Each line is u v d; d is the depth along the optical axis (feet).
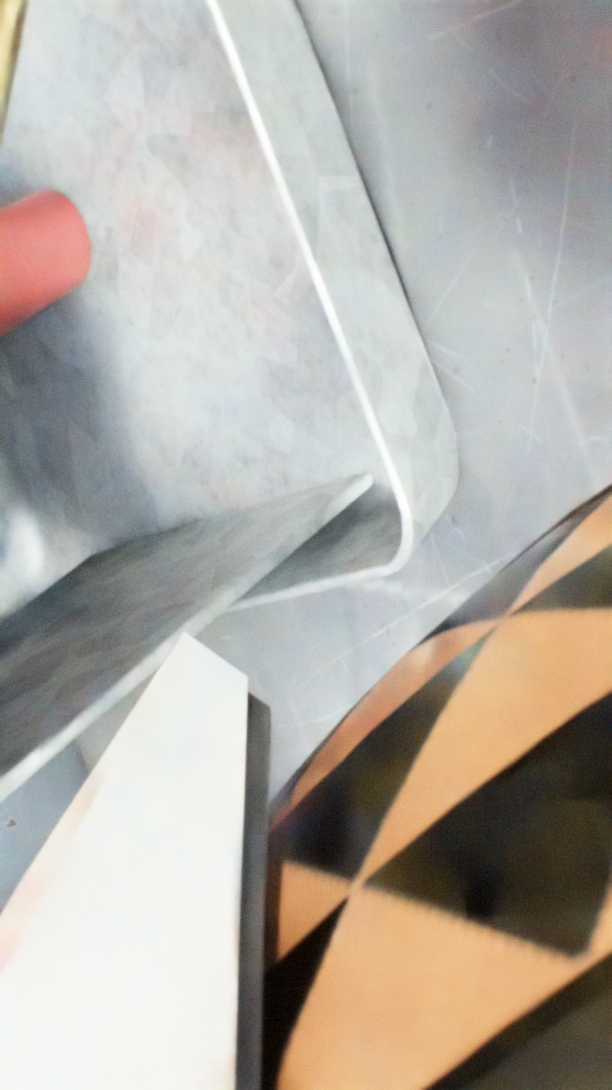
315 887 0.238
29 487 1.466
